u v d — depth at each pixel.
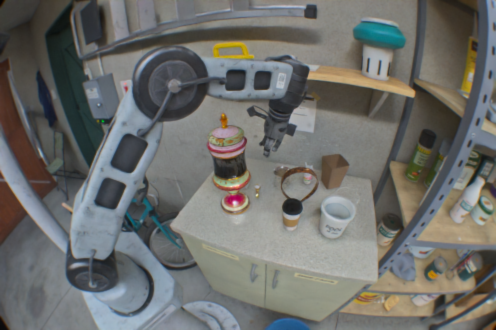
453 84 0.447
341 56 0.595
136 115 0.217
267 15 0.496
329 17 0.530
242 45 0.595
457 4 0.260
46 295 0.854
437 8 0.330
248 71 0.280
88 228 0.232
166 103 0.218
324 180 0.788
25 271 0.943
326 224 0.561
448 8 0.303
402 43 0.376
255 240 0.609
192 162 1.192
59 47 1.291
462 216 0.384
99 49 0.859
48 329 0.602
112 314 0.328
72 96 1.670
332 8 0.507
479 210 0.368
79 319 0.810
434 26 0.376
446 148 0.459
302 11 0.452
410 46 0.465
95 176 0.218
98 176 0.220
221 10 0.614
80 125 1.878
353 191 0.755
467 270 0.468
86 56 0.945
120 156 0.238
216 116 0.938
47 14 0.884
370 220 0.625
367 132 0.712
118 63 0.957
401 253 0.464
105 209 0.246
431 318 0.711
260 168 0.917
